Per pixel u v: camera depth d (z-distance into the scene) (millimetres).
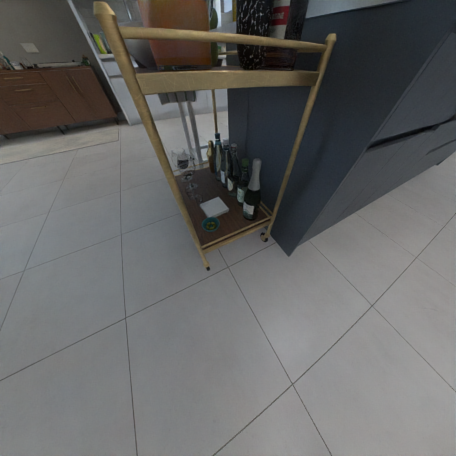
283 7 233
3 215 1079
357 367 558
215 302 718
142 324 648
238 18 234
